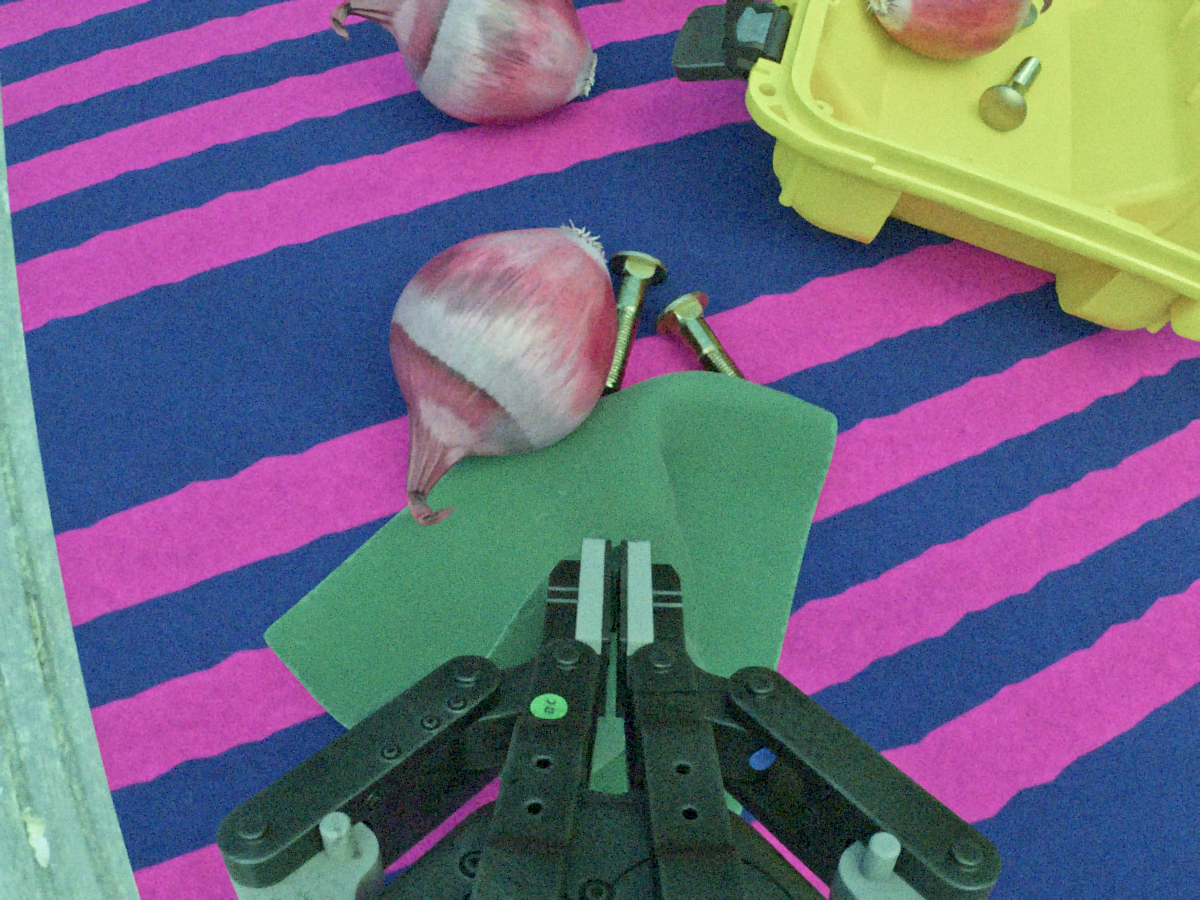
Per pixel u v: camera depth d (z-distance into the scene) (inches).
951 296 14.44
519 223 14.21
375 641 11.42
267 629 11.33
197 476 12.11
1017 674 12.04
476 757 6.58
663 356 13.49
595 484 11.66
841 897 5.43
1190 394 14.20
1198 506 13.36
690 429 12.20
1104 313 13.31
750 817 11.02
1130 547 12.96
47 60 14.90
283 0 15.84
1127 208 14.60
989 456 13.34
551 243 11.00
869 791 5.66
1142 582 12.75
